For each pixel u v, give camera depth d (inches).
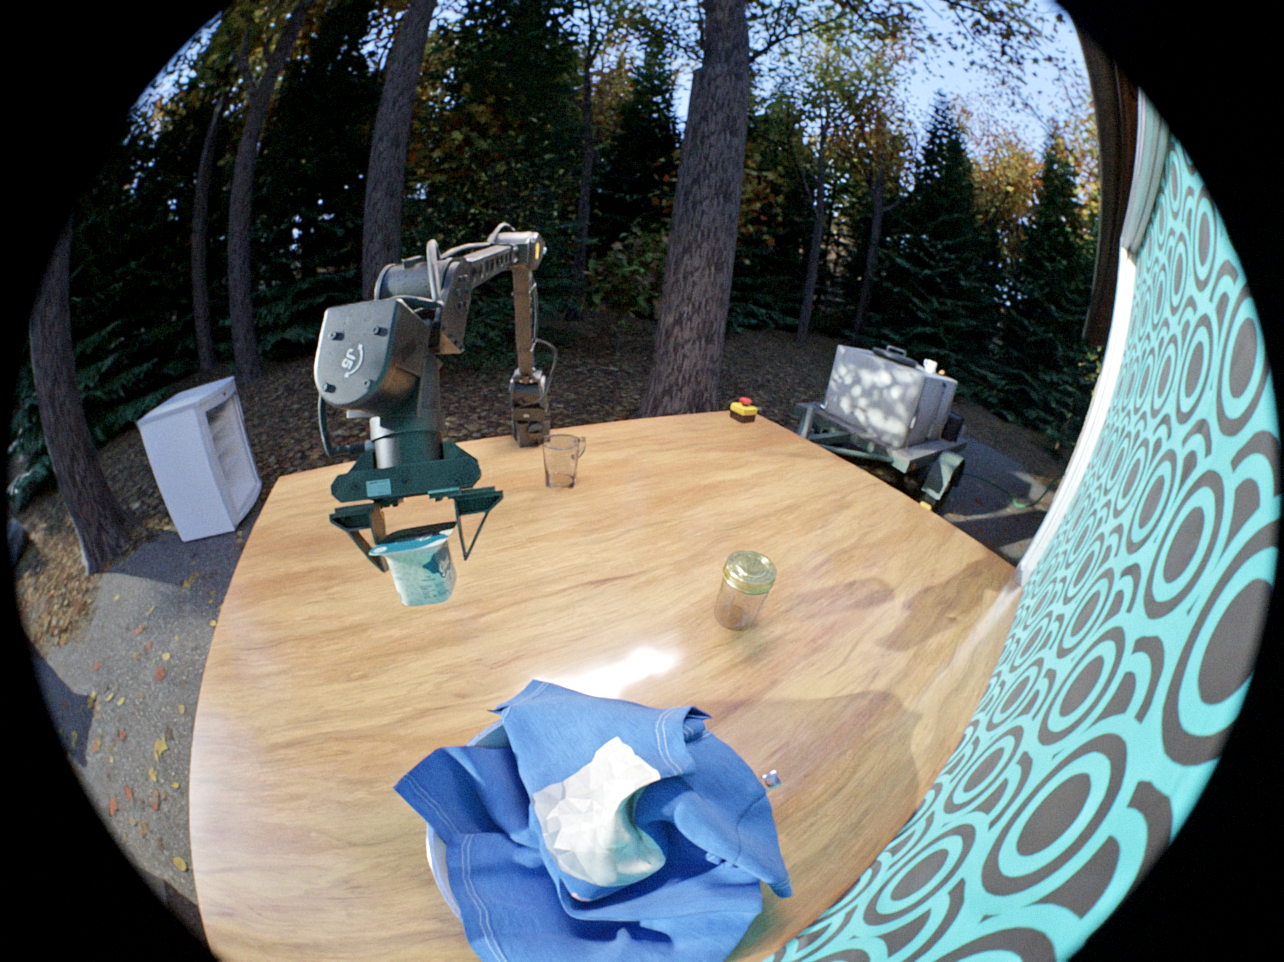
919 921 3.06
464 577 21.64
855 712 15.50
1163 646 2.13
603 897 7.47
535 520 27.69
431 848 7.30
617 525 28.28
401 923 5.19
